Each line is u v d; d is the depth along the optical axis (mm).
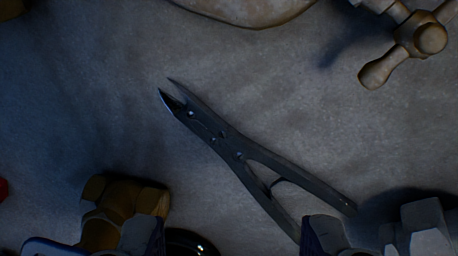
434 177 218
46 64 237
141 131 248
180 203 274
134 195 250
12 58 241
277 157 231
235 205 263
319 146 224
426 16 143
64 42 226
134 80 229
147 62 220
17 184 305
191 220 280
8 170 299
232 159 235
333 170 230
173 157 253
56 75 240
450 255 184
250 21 161
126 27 212
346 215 238
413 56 150
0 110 267
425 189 223
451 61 183
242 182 243
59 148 273
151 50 216
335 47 192
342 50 192
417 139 208
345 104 207
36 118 263
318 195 235
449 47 179
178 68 218
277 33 195
